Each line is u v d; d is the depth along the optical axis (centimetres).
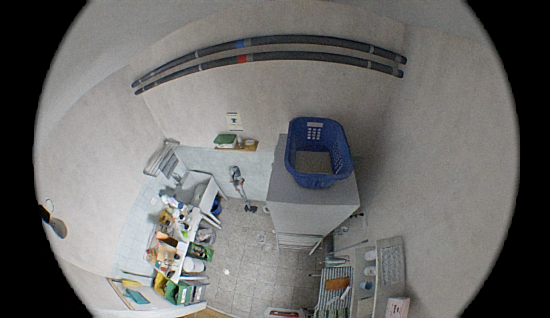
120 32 15.1
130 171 103.8
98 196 55.4
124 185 93.6
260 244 202.7
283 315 101.0
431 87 37.7
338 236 178.0
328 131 95.5
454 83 20.6
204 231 206.1
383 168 95.5
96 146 56.5
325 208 73.8
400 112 71.7
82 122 35.3
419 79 45.8
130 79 84.2
